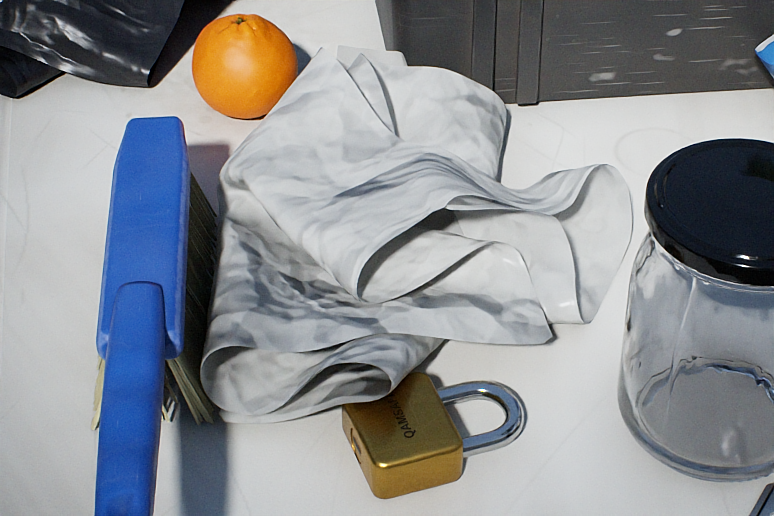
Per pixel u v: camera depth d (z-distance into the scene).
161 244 0.708
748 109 0.919
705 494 0.692
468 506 0.681
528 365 0.749
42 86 0.910
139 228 0.715
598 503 0.686
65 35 0.900
